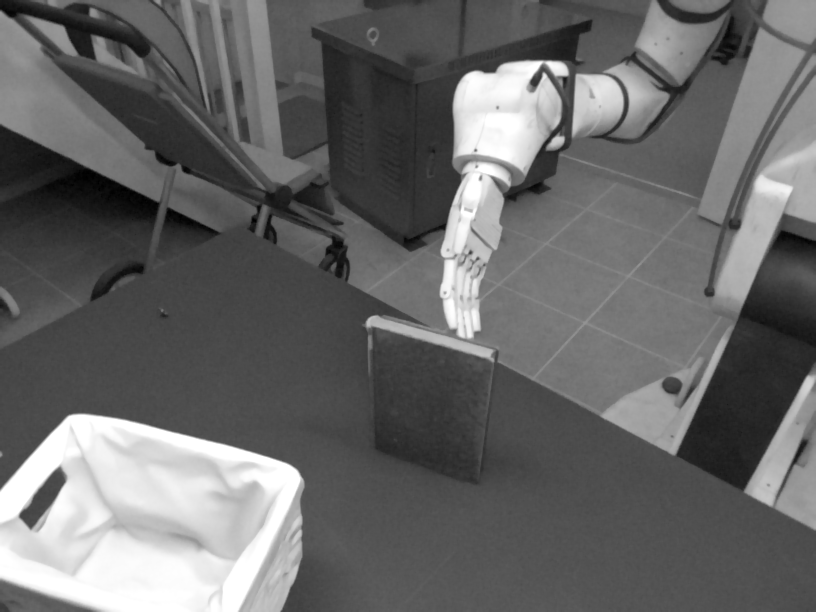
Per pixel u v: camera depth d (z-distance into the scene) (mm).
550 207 2772
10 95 1785
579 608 627
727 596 635
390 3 3080
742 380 973
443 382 657
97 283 2018
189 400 831
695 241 2575
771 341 931
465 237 635
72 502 619
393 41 2248
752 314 927
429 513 706
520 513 705
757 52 2284
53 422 804
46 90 1852
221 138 1550
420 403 689
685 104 3587
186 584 633
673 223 2674
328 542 680
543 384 1991
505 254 2512
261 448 773
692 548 674
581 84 804
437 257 2499
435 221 2522
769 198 830
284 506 545
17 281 2393
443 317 2230
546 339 2144
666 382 1439
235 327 937
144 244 2571
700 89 3748
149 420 806
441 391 665
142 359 888
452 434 698
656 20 870
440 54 2148
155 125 1642
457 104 731
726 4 811
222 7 2353
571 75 769
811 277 869
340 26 2375
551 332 2170
